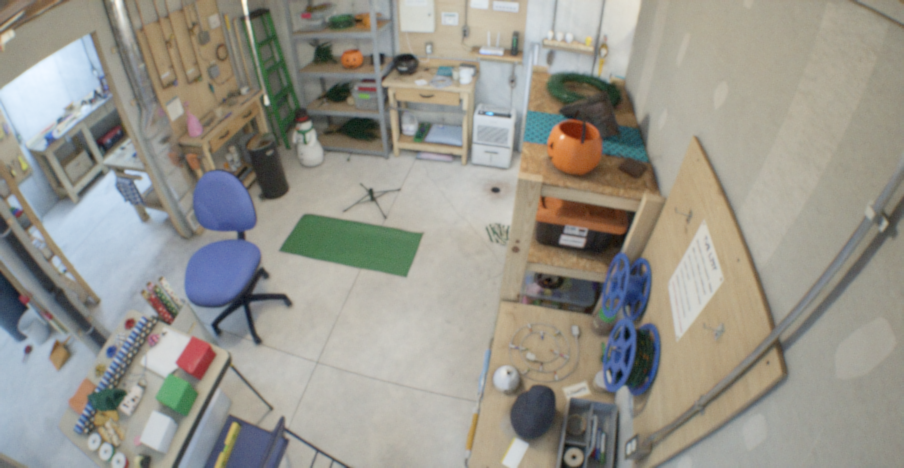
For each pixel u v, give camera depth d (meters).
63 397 1.948
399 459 1.984
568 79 1.971
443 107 4.025
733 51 0.819
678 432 0.822
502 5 3.114
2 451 1.458
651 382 1.067
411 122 3.949
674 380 0.932
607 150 1.556
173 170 2.804
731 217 0.788
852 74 0.388
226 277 2.222
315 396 2.245
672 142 1.281
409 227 3.333
